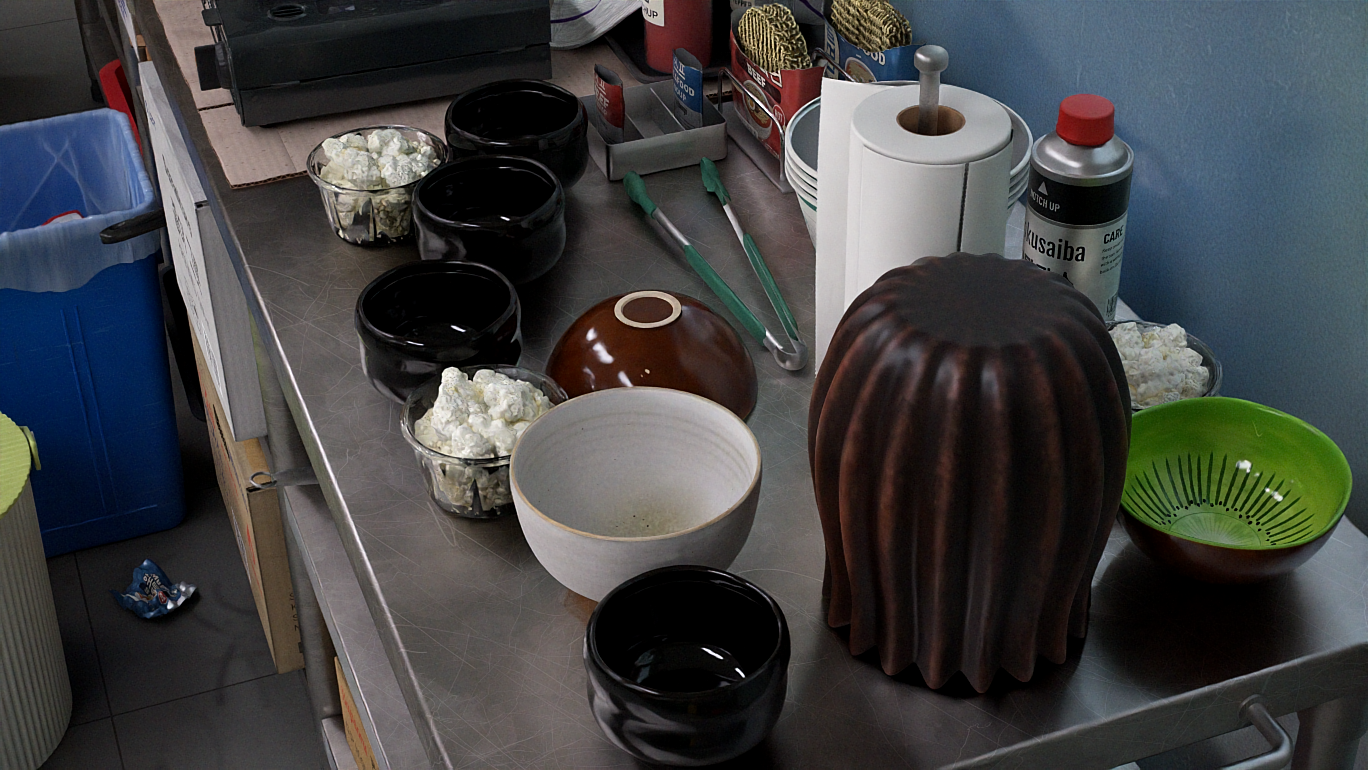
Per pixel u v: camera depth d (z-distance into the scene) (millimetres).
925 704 1275
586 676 1300
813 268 1689
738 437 1355
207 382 2369
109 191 2740
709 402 1371
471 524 1425
